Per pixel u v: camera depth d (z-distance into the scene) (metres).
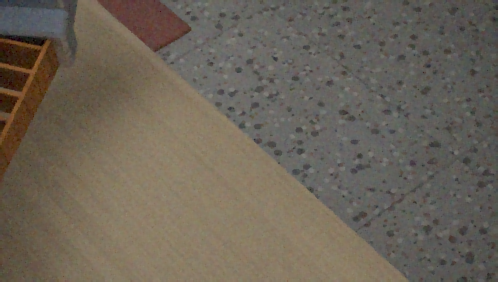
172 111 0.752
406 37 1.796
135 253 0.682
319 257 0.678
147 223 0.696
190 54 1.783
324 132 1.678
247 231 0.690
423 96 1.718
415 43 1.787
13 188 0.715
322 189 1.612
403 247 1.548
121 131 0.742
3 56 0.441
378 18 1.824
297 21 1.824
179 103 0.756
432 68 1.753
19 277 0.673
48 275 0.674
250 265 0.675
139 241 0.688
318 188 1.613
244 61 1.771
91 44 0.792
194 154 0.729
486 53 1.771
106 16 0.809
